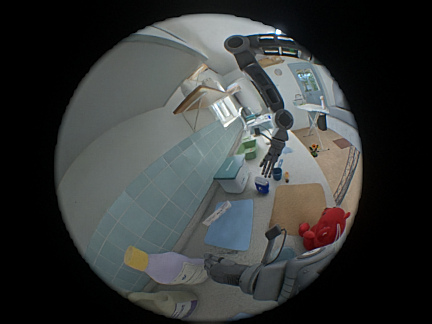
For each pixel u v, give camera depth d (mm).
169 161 350
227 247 223
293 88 973
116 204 165
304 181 222
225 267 93
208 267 119
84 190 76
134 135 248
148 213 244
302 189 208
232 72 1525
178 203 346
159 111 336
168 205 311
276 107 175
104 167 154
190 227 350
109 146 171
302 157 299
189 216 371
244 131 1261
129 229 172
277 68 801
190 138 459
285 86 1090
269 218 231
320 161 710
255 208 300
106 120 120
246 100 1654
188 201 386
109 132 166
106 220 117
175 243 280
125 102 138
